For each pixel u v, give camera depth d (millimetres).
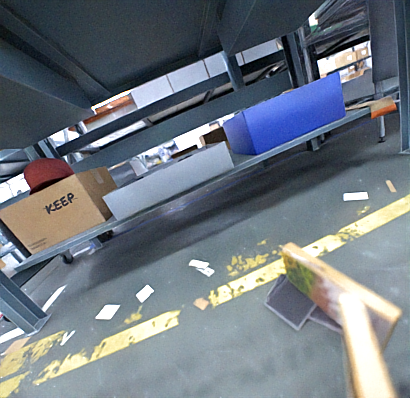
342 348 259
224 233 714
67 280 908
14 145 719
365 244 404
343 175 740
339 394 219
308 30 1154
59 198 634
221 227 769
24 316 618
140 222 1338
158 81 1238
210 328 377
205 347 345
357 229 453
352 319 155
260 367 280
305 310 318
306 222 567
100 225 664
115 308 558
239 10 578
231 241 645
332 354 258
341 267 380
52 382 398
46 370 436
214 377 293
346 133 1276
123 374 355
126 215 593
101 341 457
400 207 456
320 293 289
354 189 617
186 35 797
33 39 457
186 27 740
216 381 286
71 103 619
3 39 443
